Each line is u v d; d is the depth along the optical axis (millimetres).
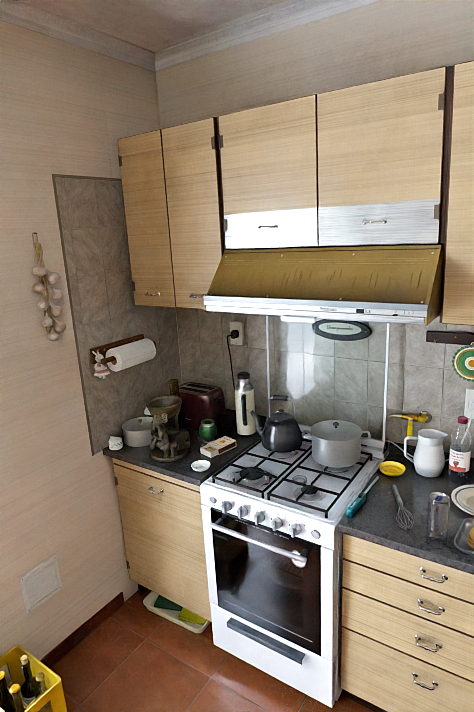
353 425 1885
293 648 1740
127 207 2046
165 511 2041
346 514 1560
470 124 1259
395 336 1857
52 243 1836
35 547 1904
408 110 1336
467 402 1736
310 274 1559
